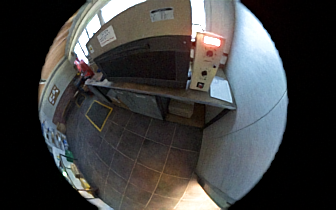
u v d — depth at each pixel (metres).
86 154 0.924
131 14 0.161
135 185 0.666
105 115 1.589
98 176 0.627
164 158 0.969
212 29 0.408
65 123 1.597
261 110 0.153
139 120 1.422
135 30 0.240
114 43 0.313
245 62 0.286
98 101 1.970
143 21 0.198
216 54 0.250
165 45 0.289
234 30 0.262
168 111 1.273
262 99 0.151
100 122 1.479
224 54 0.566
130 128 1.339
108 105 1.784
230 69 0.538
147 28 0.228
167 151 1.033
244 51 0.258
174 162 0.911
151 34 0.252
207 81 0.399
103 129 1.364
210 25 0.391
